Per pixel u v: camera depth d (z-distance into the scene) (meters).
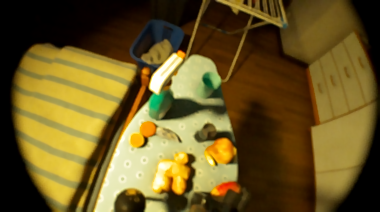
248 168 1.383
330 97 1.689
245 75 1.867
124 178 0.394
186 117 0.512
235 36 2.141
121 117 0.885
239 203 0.275
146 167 0.420
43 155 0.611
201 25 2.063
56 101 0.729
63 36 1.485
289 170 1.472
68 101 0.747
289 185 1.402
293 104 1.867
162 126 0.480
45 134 0.652
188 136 0.487
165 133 0.456
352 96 1.419
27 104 0.678
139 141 0.429
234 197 0.270
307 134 1.725
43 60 0.825
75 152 0.661
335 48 1.762
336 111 1.567
